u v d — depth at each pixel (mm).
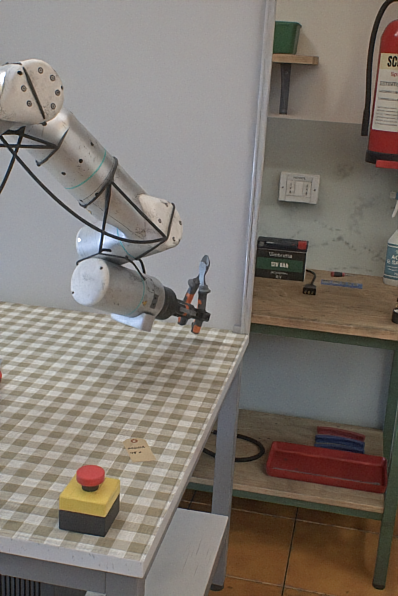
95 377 1616
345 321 1970
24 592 1511
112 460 1295
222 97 1788
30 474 1238
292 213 2414
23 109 1218
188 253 1909
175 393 1564
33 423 1404
